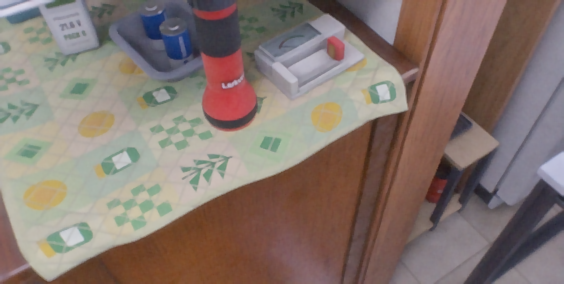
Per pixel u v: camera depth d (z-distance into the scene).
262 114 0.580
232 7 0.450
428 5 0.571
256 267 0.832
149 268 0.632
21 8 0.255
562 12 1.157
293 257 0.898
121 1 0.728
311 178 0.718
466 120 1.484
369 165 0.788
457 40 0.635
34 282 1.603
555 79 1.257
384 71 0.615
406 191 0.938
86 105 0.594
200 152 0.544
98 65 0.639
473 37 0.654
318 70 0.606
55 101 0.599
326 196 0.793
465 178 1.711
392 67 0.621
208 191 0.522
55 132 0.567
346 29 0.674
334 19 0.641
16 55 0.654
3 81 0.622
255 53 0.607
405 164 0.836
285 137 0.556
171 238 0.612
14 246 0.479
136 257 0.597
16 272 0.463
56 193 0.513
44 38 0.676
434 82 0.681
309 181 0.721
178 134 0.562
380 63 0.629
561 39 1.191
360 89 0.597
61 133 0.566
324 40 0.623
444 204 1.554
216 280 0.776
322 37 0.618
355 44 0.654
